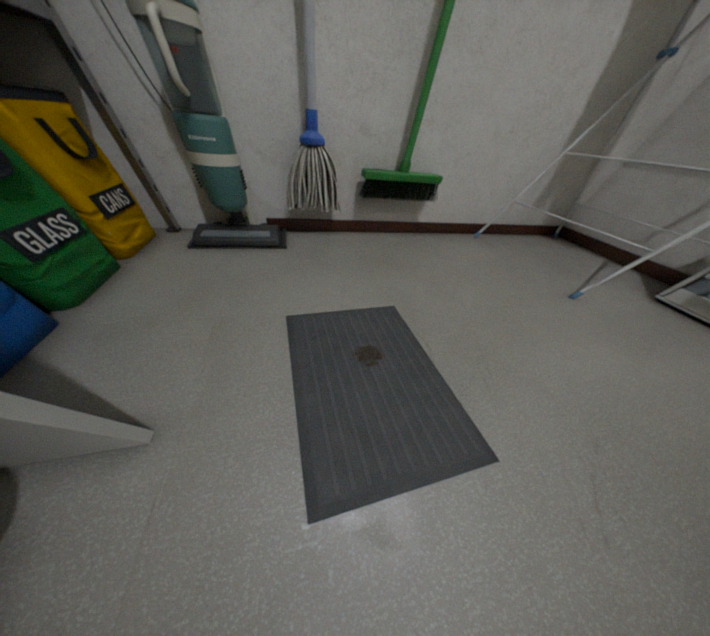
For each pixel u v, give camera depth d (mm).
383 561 233
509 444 337
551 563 244
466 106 675
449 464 305
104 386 346
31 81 494
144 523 238
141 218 684
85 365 370
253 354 419
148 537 231
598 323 603
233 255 699
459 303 614
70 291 451
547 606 221
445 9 482
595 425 374
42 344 392
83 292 480
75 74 491
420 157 768
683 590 238
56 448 239
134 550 223
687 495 307
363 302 575
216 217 807
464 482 294
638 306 694
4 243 355
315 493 268
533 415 377
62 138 464
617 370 476
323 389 373
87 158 496
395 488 280
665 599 232
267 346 436
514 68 624
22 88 405
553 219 1116
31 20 436
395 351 451
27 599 196
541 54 610
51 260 421
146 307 487
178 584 210
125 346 405
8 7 410
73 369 362
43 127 428
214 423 320
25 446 216
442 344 486
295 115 620
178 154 643
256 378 381
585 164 903
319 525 250
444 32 507
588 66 650
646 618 221
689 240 793
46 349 386
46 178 445
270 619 200
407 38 543
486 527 262
